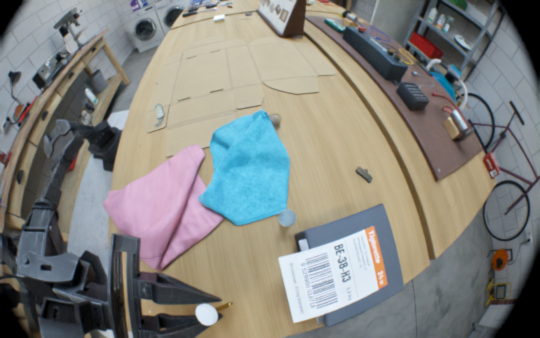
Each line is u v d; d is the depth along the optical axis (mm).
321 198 258
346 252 154
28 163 397
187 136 315
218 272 213
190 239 227
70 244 370
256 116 285
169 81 408
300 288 141
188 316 129
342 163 283
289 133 313
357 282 137
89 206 451
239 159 268
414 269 186
